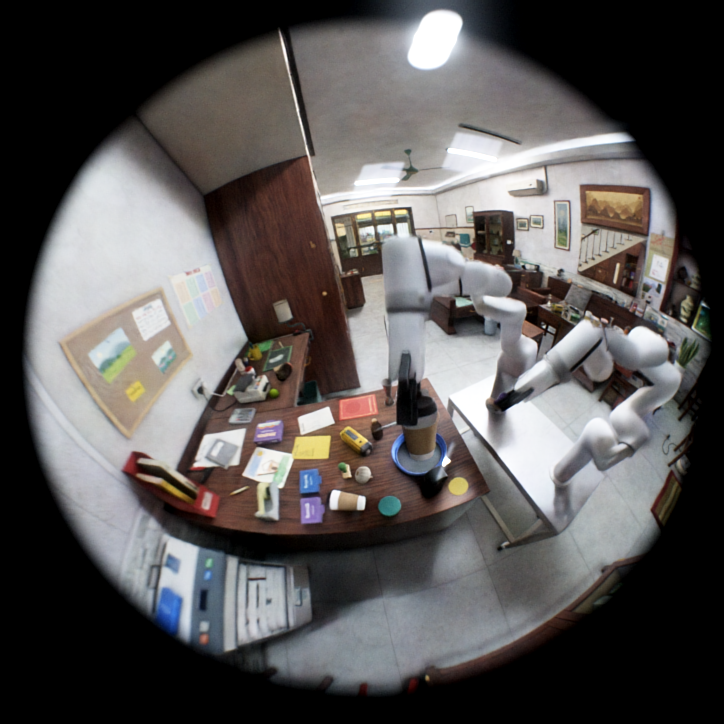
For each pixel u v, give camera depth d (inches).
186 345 32.92
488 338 96.31
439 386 75.29
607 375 9.04
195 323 37.29
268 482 22.39
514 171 84.35
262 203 42.44
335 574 27.11
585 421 41.22
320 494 21.53
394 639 12.04
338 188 168.12
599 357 9.16
